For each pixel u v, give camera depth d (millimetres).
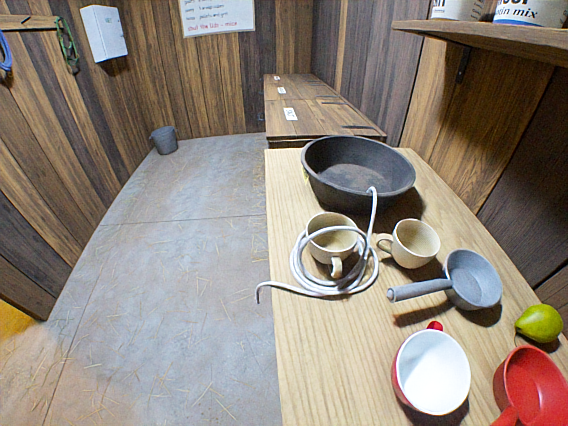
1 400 534
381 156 597
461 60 444
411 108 730
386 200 436
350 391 239
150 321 1013
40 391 622
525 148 328
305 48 2141
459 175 544
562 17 158
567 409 140
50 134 1019
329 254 341
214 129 2681
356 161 642
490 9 316
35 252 900
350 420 211
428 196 549
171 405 722
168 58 2000
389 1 685
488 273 327
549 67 240
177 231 1514
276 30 1977
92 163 1474
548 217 290
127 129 1982
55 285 1016
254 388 817
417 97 682
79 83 1224
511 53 290
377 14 799
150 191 1875
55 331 863
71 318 942
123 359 839
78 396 658
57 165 1100
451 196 552
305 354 280
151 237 1463
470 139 484
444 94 549
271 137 899
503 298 315
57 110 1055
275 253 415
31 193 896
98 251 1336
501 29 196
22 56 722
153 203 1744
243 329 1028
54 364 734
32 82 823
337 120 1055
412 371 244
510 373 214
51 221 1046
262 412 740
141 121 2257
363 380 248
